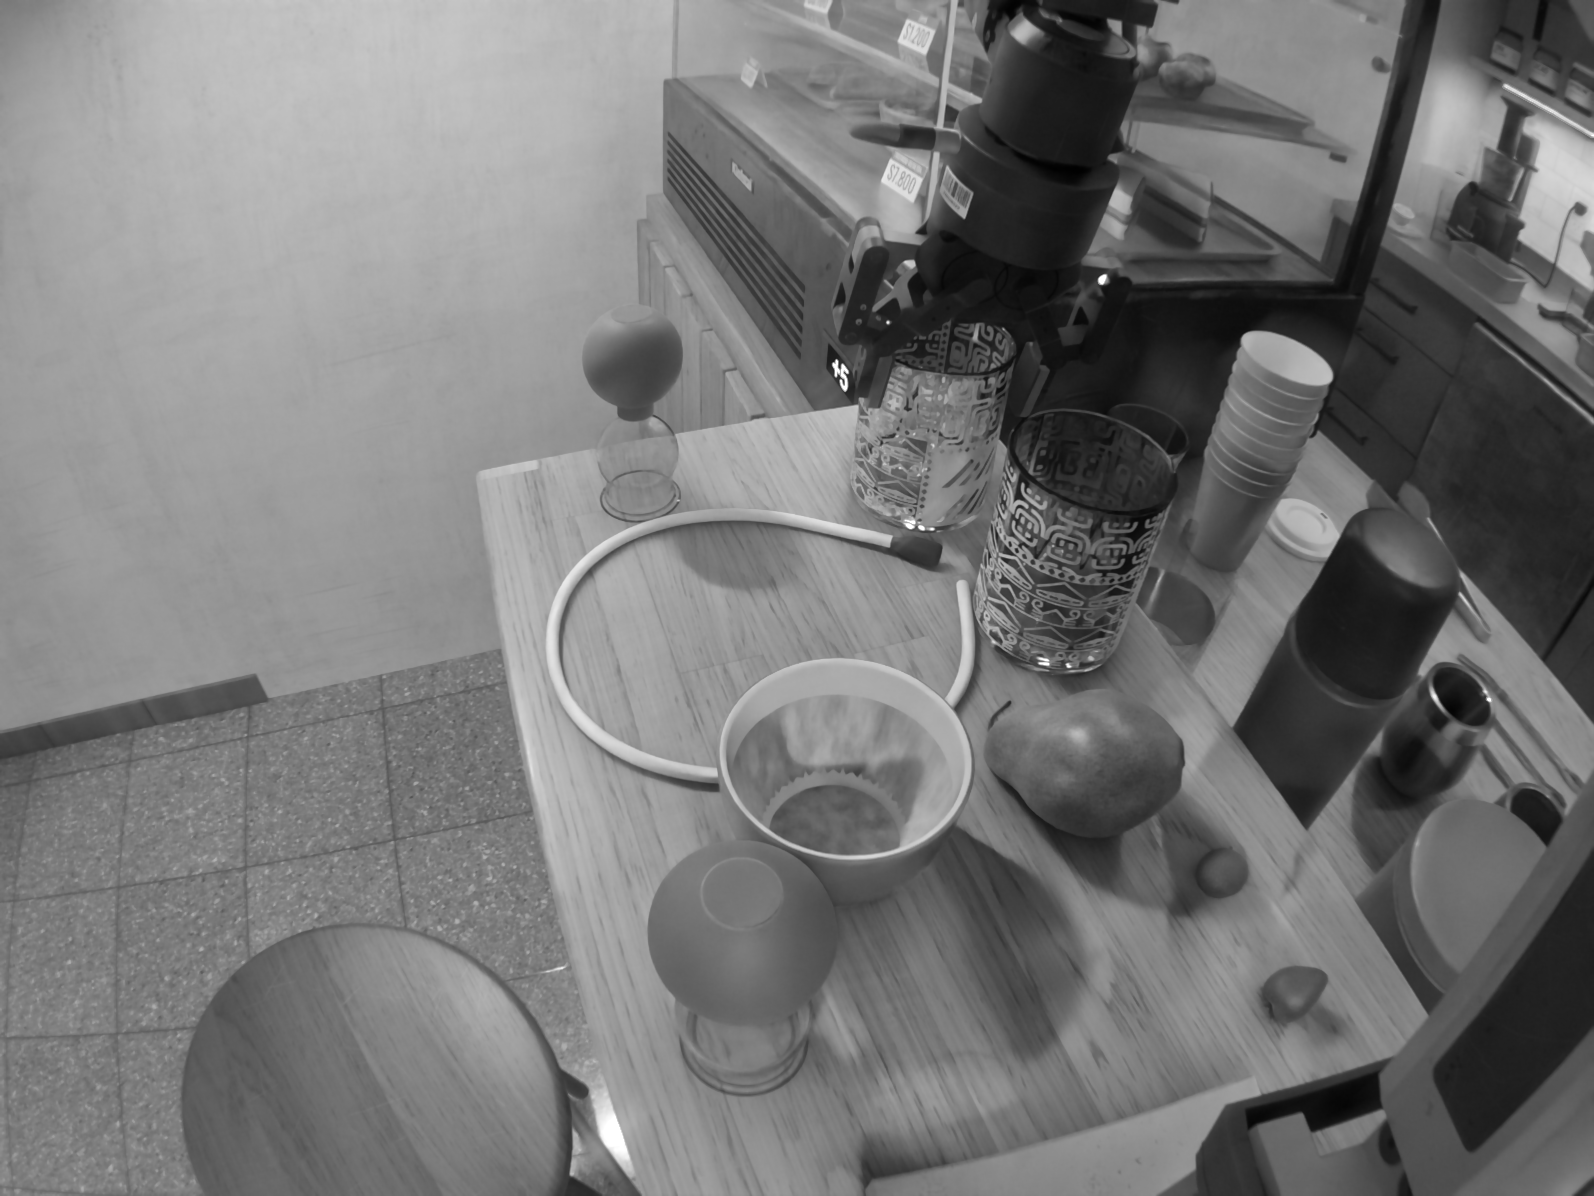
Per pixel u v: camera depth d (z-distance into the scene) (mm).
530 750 405
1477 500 1620
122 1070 1042
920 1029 322
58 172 875
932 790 368
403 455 1469
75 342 1057
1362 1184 108
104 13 762
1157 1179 259
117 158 919
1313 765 428
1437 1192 89
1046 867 378
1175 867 378
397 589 1643
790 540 521
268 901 1352
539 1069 570
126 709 1523
